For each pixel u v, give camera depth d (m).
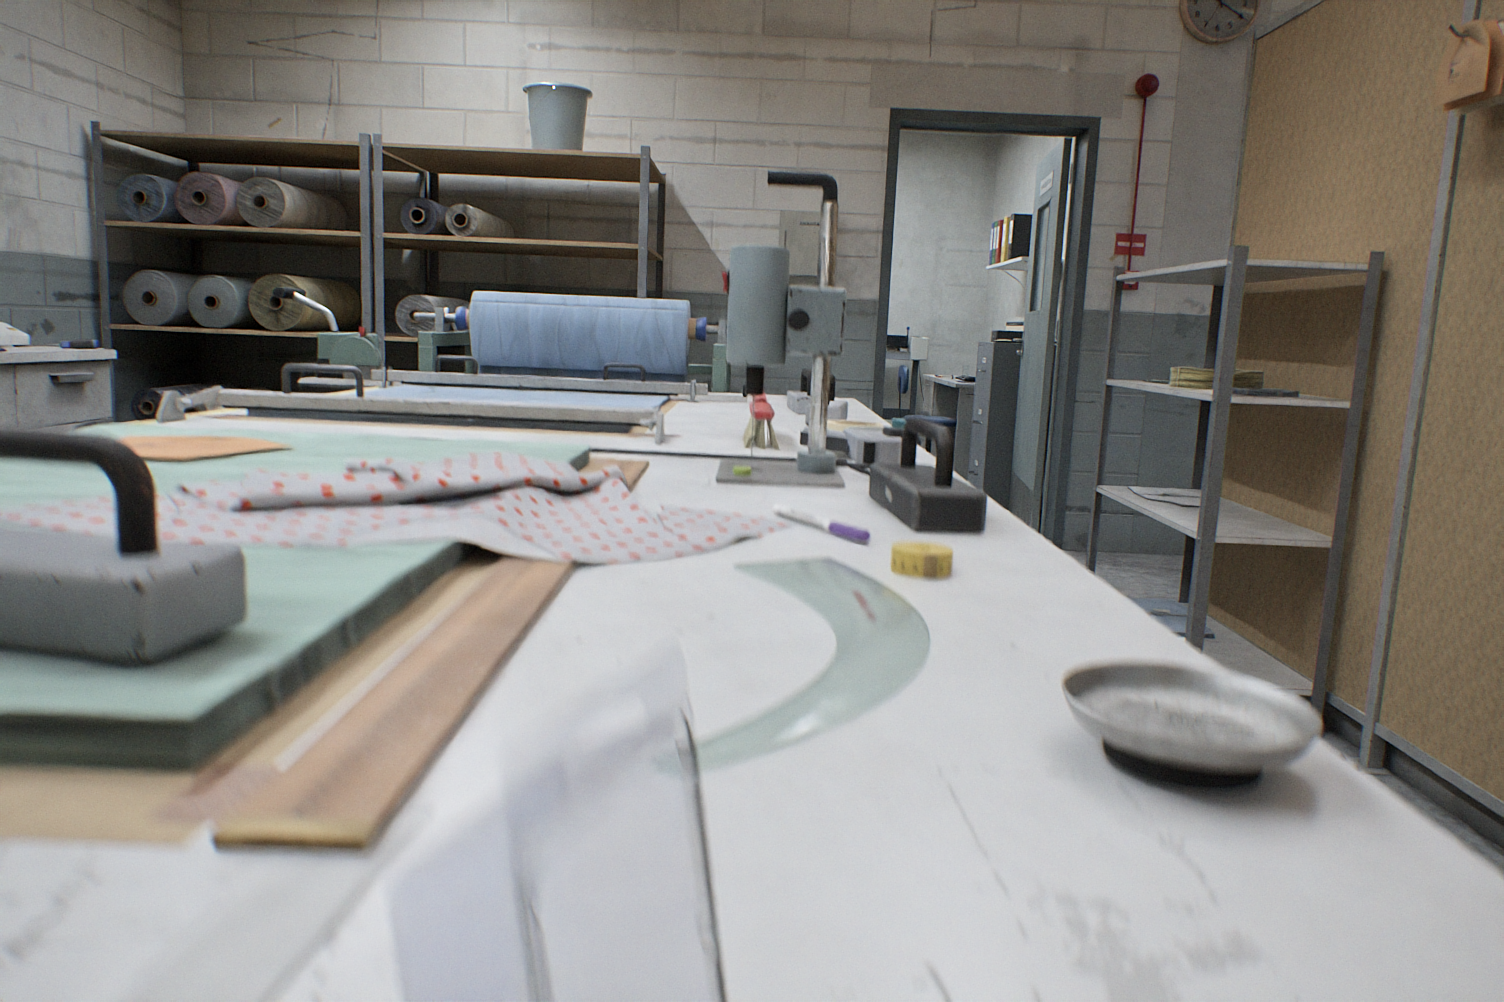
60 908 0.310
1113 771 0.443
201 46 4.943
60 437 0.475
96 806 0.373
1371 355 2.737
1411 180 2.599
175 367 5.006
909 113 4.969
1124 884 0.351
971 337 9.492
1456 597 2.368
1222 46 4.927
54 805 0.372
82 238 4.282
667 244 5.079
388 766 0.402
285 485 0.883
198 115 4.992
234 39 4.938
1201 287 5.101
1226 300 2.688
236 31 4.933
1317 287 3.017
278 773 0.392
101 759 0.402
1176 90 4.961
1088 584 0.786
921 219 9.331
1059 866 0.361
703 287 5.111
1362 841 0.390
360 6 4.913
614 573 0.755
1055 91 4.961
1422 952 0.318
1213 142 4.995
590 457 1.390
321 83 4.968
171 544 0.504
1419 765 2.555
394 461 0.945
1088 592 0.760
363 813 0.364
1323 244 2.995
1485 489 2.289
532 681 0.522
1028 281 6.133
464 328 3.052
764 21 4.920
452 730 0.451
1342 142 2.919
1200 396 2.826
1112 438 5.220
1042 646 0.621
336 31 4.931
